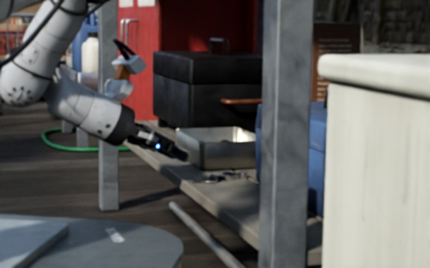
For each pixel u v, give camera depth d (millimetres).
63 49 1251
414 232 730
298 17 994
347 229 858
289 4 988
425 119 707
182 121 1910
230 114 1886
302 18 996
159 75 2116
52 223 989
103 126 1348
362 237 826
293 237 1038
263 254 1061
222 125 1884
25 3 857
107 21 2214
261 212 1063
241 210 1269
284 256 1038
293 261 1043
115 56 2235
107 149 2268
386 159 774
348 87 846
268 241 1042
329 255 903
